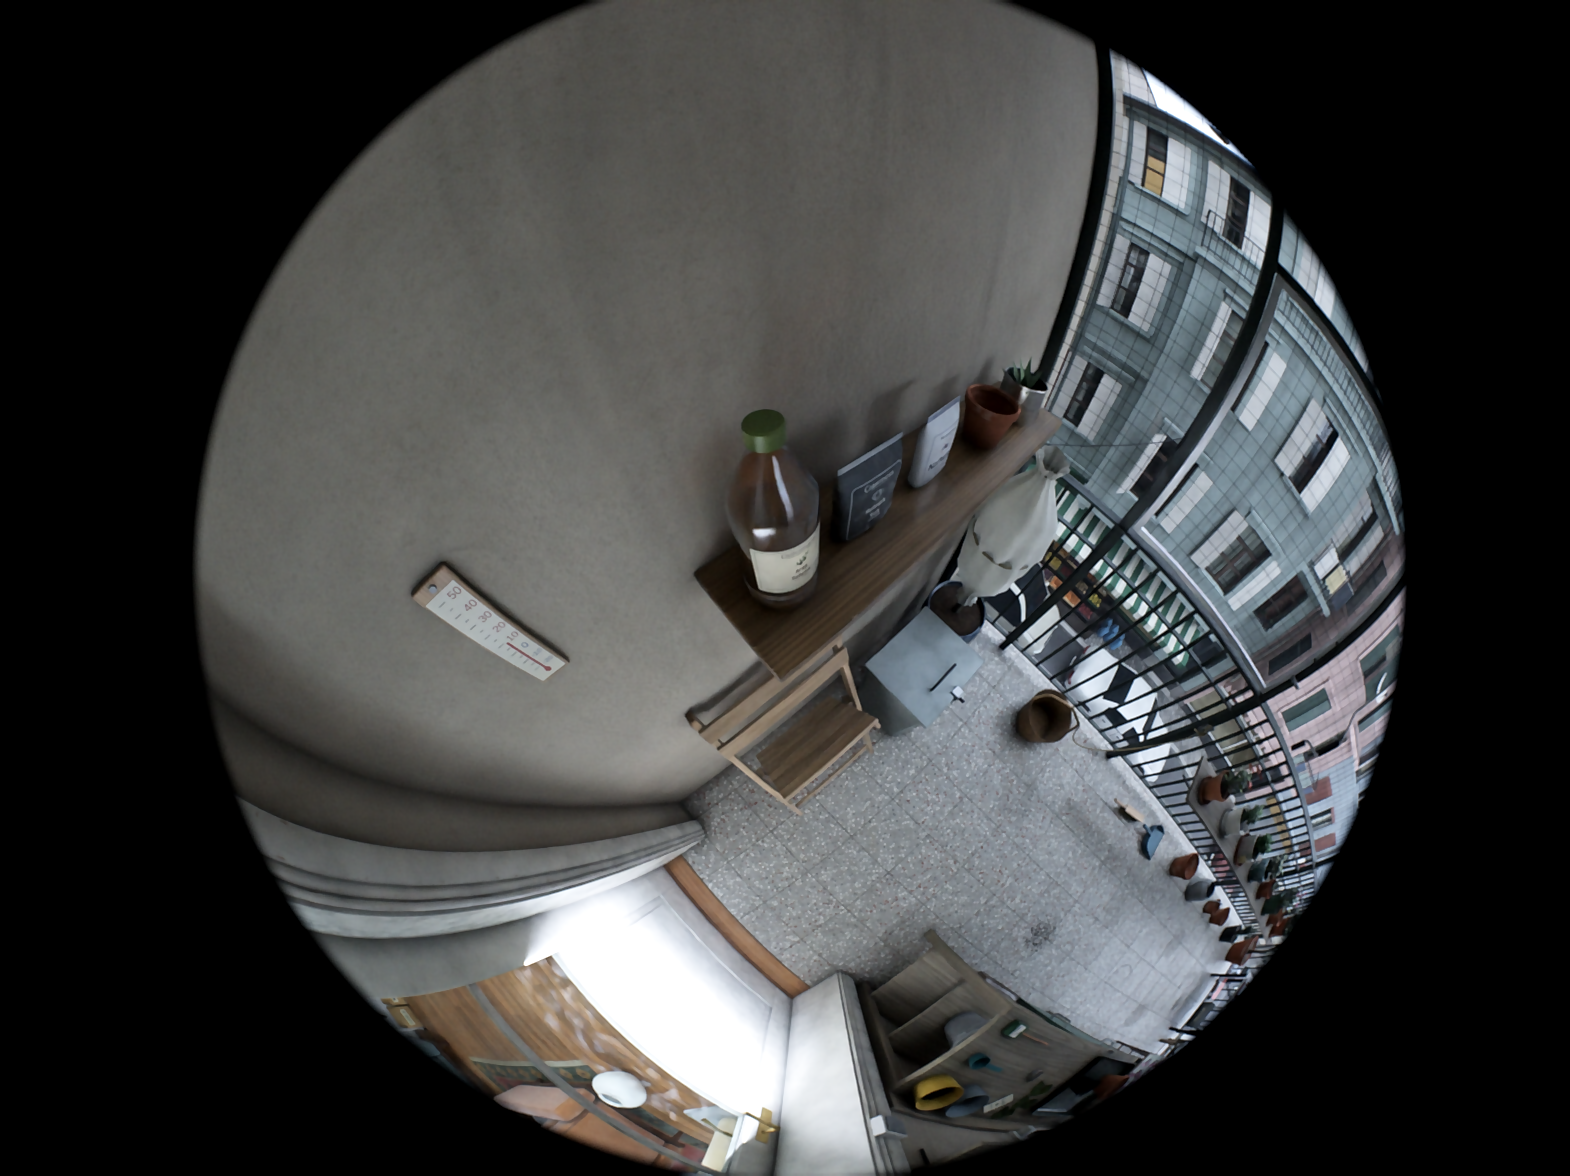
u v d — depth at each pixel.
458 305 0.120
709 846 1.370
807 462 0.488
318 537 0.106
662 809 1.243
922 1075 0.276
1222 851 0.538
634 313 0.215
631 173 0.129
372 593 0.168
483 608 0.267
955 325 0.480
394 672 0.214
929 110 0.158
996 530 1.045
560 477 0.265
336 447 0.097
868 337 0.391
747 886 1.272
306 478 0.081
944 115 0.166
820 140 0.167
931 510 0.524
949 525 0.510
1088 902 1.017
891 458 0.426
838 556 0.486
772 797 1.495
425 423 0.151
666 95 0.085
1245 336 0.272
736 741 0.867
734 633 0.684
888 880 1.269
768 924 1.170
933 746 1.587
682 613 0.524
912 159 0.214
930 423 0.447
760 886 1.273
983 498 0.537
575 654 0.414
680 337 0.255
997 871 1.228
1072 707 1.302
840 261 0.286
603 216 0.144
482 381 0.168
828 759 0.938
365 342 0.080
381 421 0.121
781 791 0.916
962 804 1.429
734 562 0.485
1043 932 0.986
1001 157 0.239
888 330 0.402
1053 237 0.446
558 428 0.236
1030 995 0.761
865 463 0.408
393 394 0.119
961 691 1.187
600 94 0.061
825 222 0.242
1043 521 0.943
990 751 1.548
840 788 1.510
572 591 0.351
